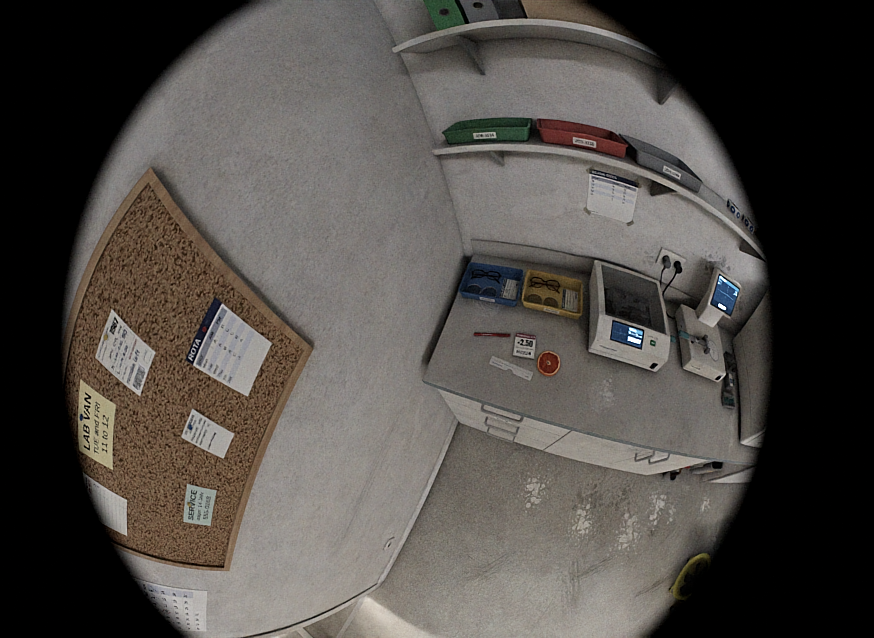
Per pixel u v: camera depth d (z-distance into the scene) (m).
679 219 0.312
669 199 0.302
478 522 1.194
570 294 0.775
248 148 0.216
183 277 0.191
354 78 0.308
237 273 0.283
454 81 0.421
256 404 0.346
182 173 0.134
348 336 0.552
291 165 0.301
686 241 0.335
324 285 0.456
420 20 0.227
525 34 0.163
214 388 0.266
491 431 1.286
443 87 0.453
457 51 0.316
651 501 0.701
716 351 0.289
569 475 1.122
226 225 0.240
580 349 0.671
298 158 0.307
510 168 0.631
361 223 0.501
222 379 0.279
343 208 0.442
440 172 0.747
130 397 0.117
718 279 0.219
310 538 0.509
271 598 0.332
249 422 0.334
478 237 0.984
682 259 0.390
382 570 1.080
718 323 0.337
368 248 0.543
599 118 0.295
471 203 0.845
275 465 0.402
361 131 0.401
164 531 0.116
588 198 0.547
